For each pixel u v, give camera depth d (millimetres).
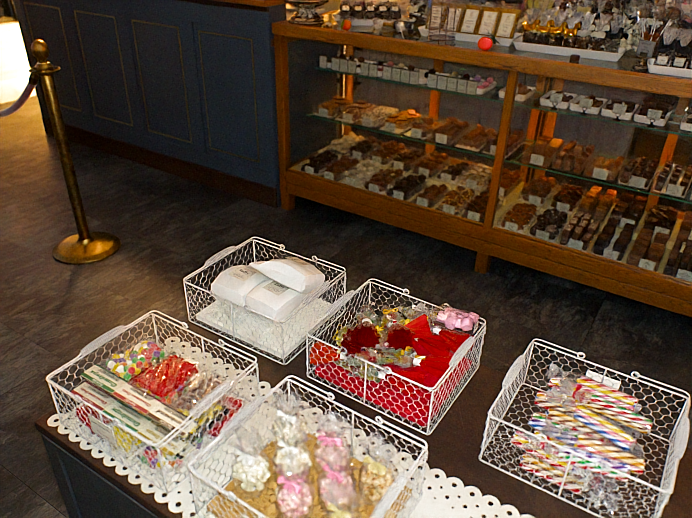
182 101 3454
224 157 3461
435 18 2532
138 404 1272
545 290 2718
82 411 1352
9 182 3620
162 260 2871
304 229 3179
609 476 1140
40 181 3643
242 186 3462
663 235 2546
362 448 1313
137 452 1290
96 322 2438
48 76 2502
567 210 2781
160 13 3240
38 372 2172
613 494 1224
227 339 1632
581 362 2288
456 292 2688
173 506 1176
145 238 3055
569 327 2480
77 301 2562
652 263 2398
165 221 3223
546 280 2792
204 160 3557
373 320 1540
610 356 2323
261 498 1158
